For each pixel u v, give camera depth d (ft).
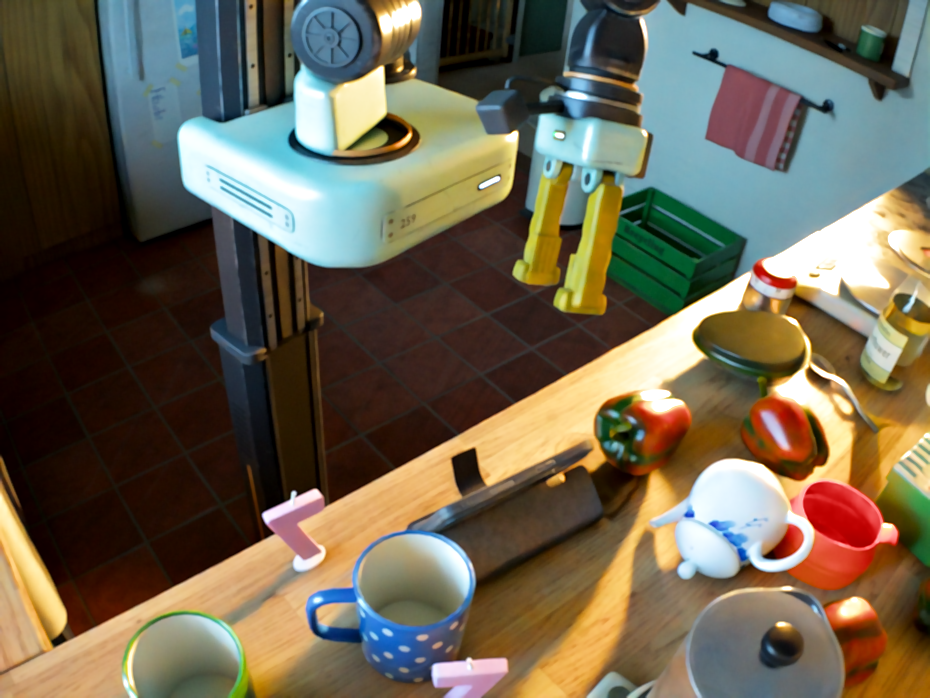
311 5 1.748
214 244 8.483
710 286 8.095
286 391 3.091
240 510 5.691
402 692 1.705
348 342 7.324
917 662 1.791
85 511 5.489
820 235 3.639
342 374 6.973
